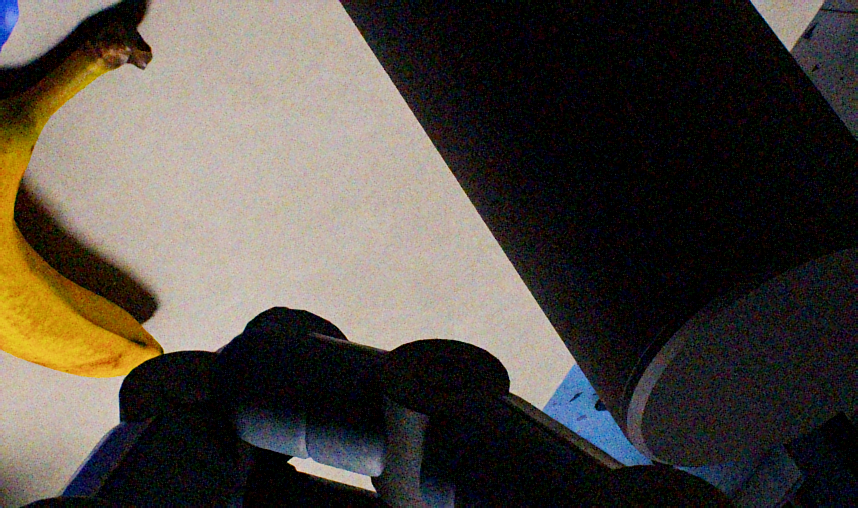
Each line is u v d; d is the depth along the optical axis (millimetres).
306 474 221
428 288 739
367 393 199
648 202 318
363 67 618
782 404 343
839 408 356
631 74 332
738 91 328
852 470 2518
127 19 549
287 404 201
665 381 316
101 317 623
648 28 338
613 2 343
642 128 325
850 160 324
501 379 200
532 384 838
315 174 651
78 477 197
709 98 326
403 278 726
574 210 329
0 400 673
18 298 580
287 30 588
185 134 605
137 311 667
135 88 578
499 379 200
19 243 571
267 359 202
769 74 335
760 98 328
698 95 327
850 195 314
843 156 323
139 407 207
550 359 828
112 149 595
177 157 612
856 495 2503
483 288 757
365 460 200
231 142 618
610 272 321
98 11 546
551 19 345
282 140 629
